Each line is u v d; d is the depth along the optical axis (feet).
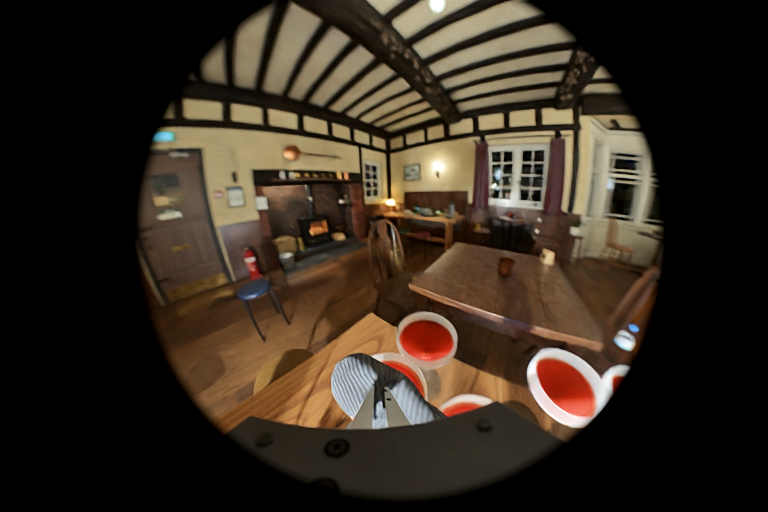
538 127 6.041
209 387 1.505
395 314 4.450
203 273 4.445
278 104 5.521
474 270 2.303
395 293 3.254
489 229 8.900
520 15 1.944
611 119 3.678
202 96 2.947
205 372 1.734
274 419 0.492
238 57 2.628
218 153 4.330
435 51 3.992
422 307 2.106
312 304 4.776
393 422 0.173
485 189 8.654
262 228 6.582
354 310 4.612
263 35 2.288
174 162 2.974
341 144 9.496
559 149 5.660
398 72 4.520
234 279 5.643
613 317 1.380
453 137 9.327
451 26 2.854
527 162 7.235
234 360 2.281
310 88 5.508
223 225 5.056
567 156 5.560
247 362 2.350
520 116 6.472
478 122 8.038
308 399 0.657
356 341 1.156
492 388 0.701
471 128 8.464
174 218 3.341
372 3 2.158
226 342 2.656
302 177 7.821
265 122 5.562
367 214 12.639
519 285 1.771
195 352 2.037
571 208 6.026
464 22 2.639
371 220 12.303
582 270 5.491
